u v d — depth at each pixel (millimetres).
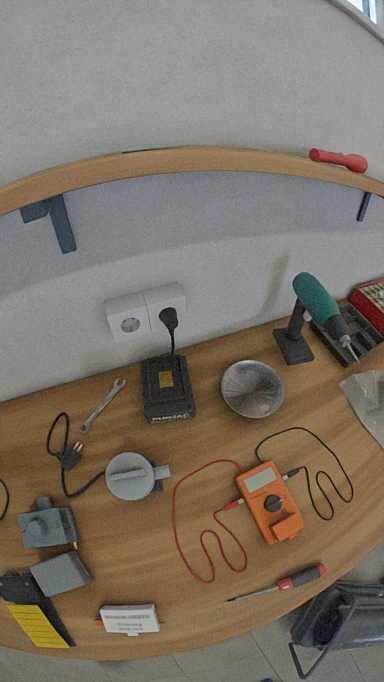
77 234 313
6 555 242
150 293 437
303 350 541
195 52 146
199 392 540
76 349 488
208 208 364
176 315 445
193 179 314
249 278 531
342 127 276
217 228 401
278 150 306
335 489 368
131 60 139
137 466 333
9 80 93
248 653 386
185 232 385
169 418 473
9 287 317
